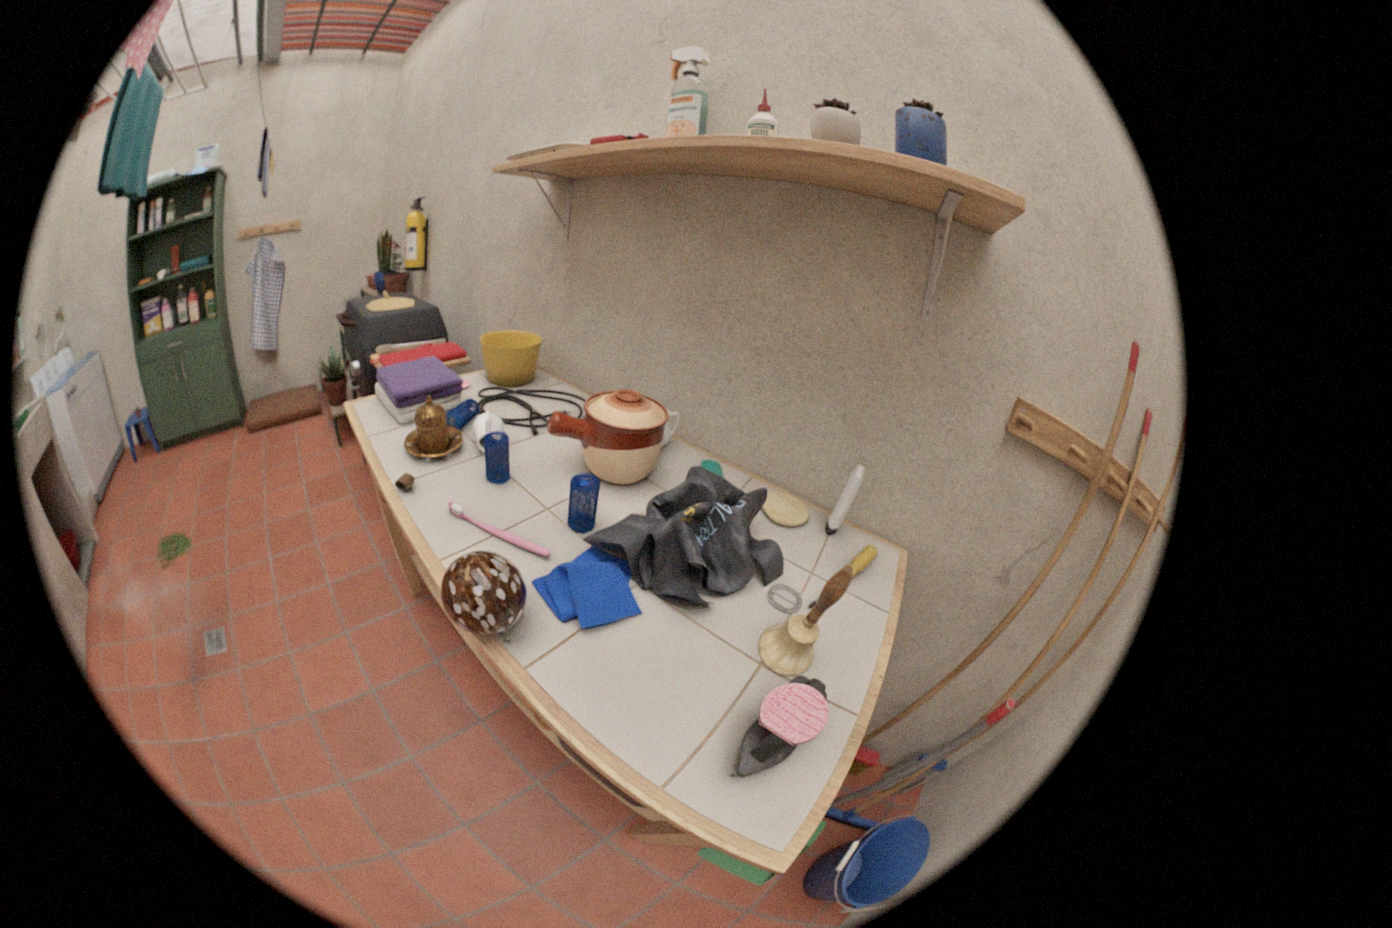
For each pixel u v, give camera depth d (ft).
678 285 2.560
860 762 1.529
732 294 2.283
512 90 3.327
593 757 0.782
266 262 5.872
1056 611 0.621
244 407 6.229
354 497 4.909
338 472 5.353
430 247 5.591
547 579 1.415
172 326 3.972
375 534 4.348
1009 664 0.845
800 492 2.199
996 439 1.185
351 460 5.732
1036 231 0.758
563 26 2.570
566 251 3.293
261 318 5.968
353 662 2.574
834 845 0.834
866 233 1.570
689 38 1.852
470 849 1.119
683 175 2.291
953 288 1.272
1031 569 0.908
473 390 3.193
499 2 3.108
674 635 1.263
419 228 5.346
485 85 3.673
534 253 3.631
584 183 2.945
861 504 1.888
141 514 2.475
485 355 3.251
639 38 2.114
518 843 1.282
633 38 2.149
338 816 0.926
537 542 1.689
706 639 1.242
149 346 3.372
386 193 7.298
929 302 1.389
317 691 2.081
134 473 3.030
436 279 5.596
